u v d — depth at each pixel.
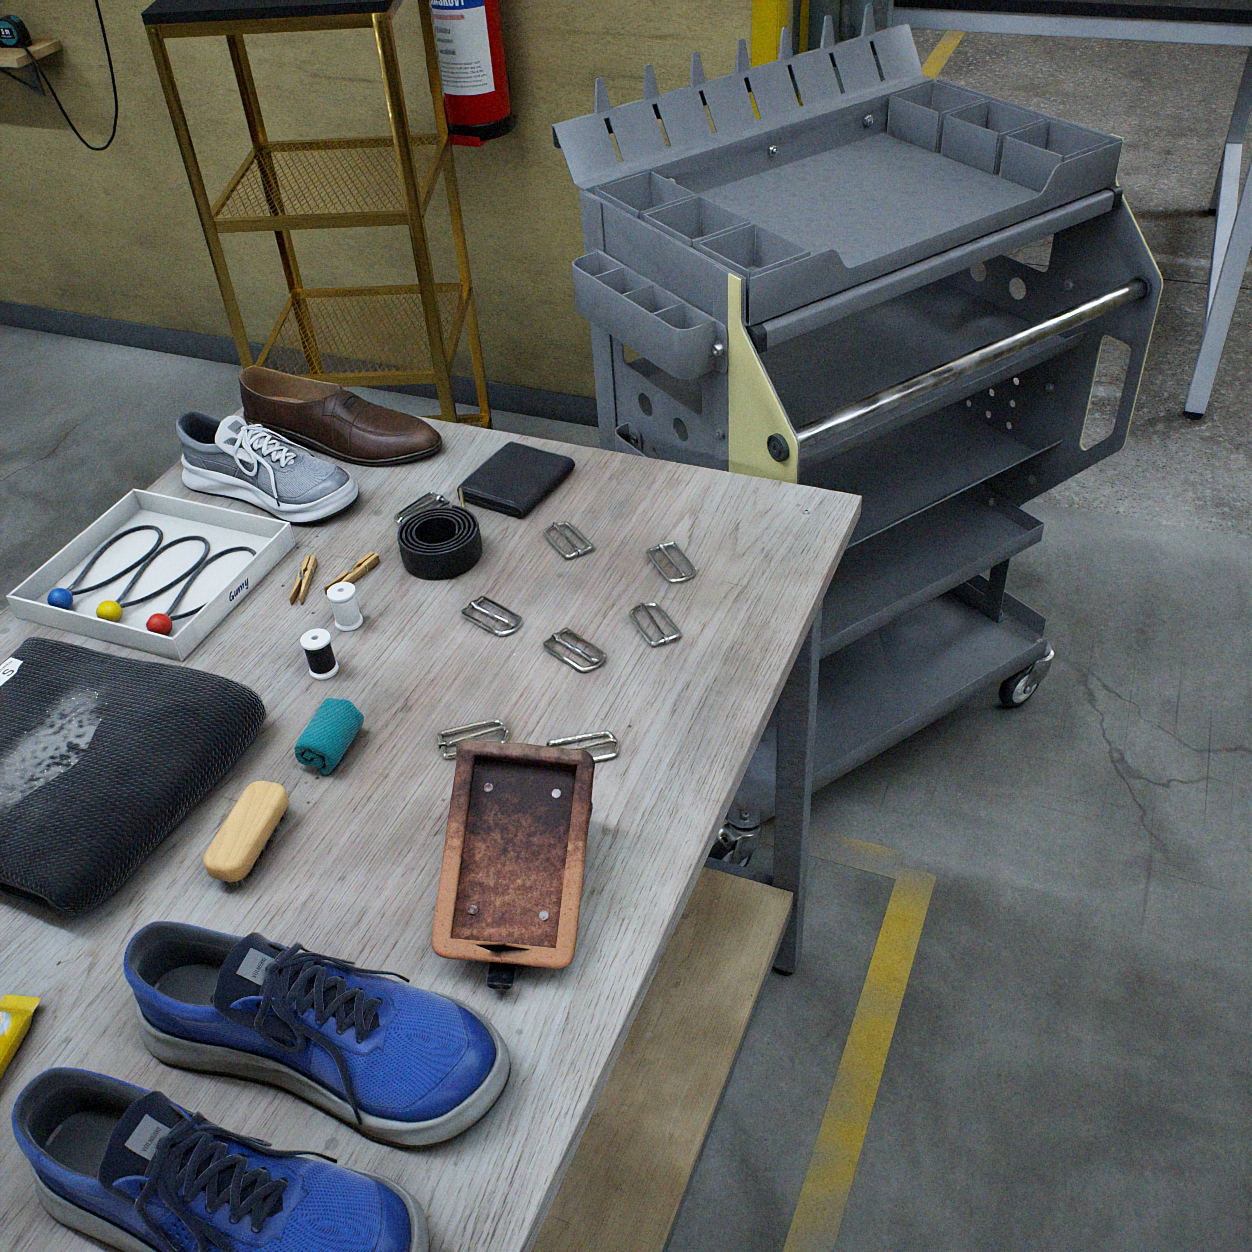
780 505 1.392
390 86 2.101
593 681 1.194
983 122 1.852
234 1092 0.892
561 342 3.037
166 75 2.099
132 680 1.160
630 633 1.243
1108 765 2.213
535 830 0.986
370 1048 0.849
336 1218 0.766
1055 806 2.150
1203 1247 1.595
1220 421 3.017
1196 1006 1.850
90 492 3.055
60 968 0.980
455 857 0.960
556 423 3.177
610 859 1.031
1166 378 3.178
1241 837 2.079
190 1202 0.754
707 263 1.489
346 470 1.437
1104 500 2.803
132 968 0.869
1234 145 3.723
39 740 1.119
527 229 2.875
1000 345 1.641
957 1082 1.781
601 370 1.818
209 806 1.100
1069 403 1.965
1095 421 3.047
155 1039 0.901
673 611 1.265
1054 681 2.379
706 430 1.646
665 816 1.063
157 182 3.205
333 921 1.000
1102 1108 1.740
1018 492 2.140
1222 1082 1.759
